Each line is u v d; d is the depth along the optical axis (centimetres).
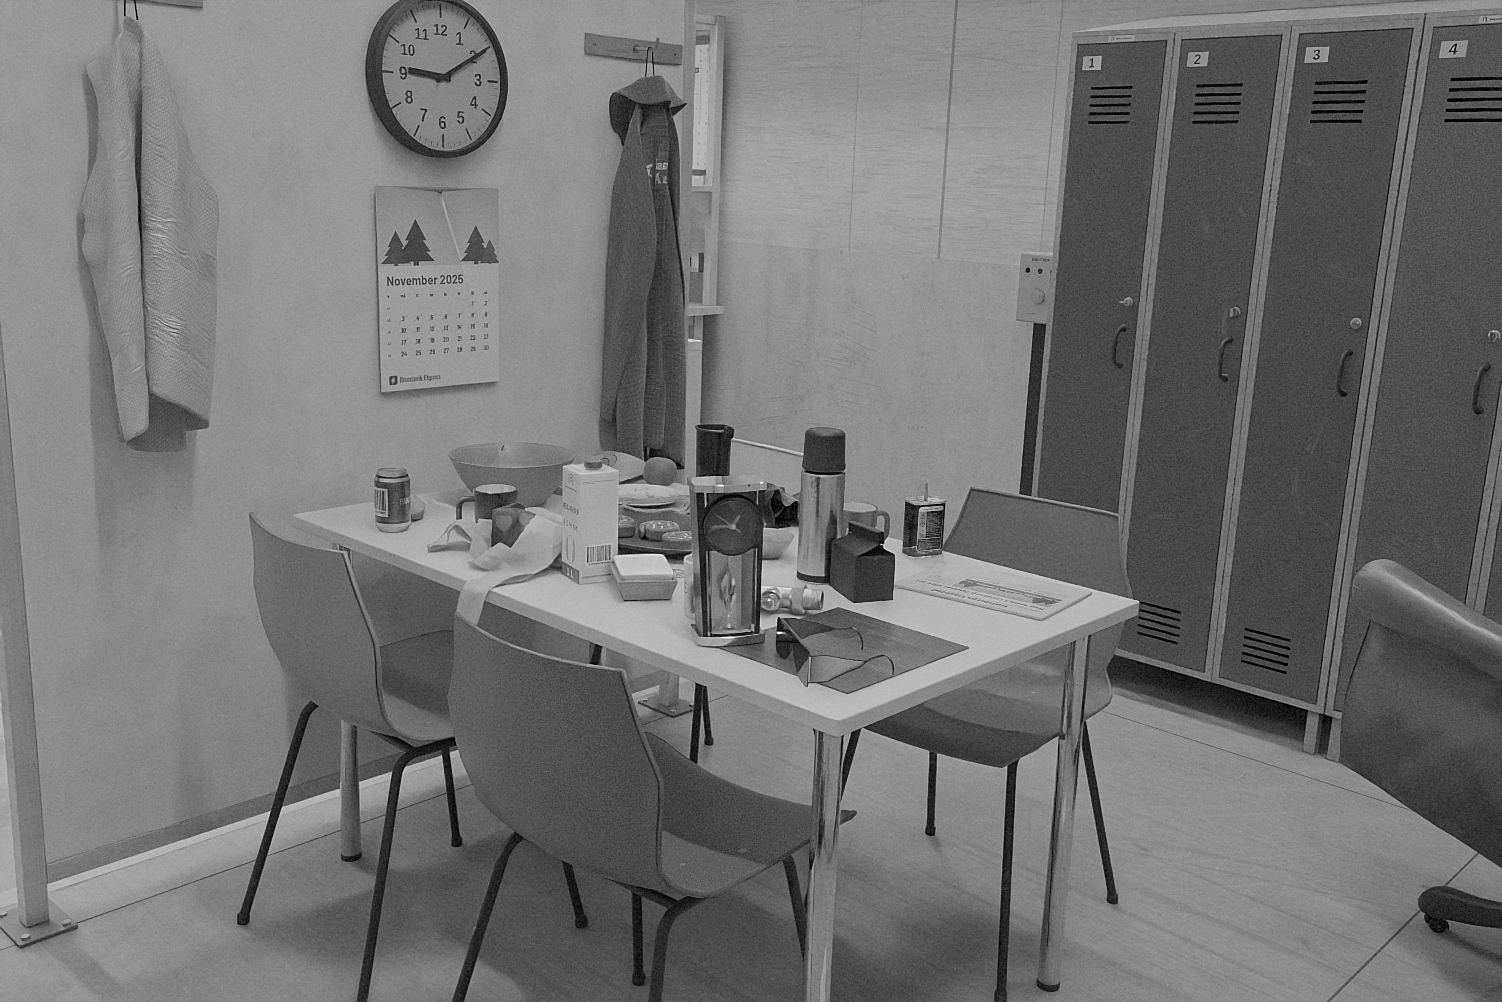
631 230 321.0
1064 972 257.1
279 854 289.7
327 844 294.5
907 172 482.0
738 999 244.7
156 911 267.0
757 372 544.5
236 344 266.7
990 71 453.9
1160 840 310.3
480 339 305.5
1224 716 384.7
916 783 334.2
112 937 257.9
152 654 266.0
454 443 307.2
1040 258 438.8
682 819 212.5
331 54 270.0
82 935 258.3
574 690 177.6
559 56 308.8
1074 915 277.1
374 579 298.7
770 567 248.1
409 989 244.4
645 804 177.7
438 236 292.9
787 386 534.6
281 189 267.6
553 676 178.7
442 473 306.3
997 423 470.9
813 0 499.8
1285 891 290.3
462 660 194.3
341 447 287.0
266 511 277.5
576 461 317.6
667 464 304.4
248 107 260.1
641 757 175.9
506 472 274.9
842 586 232.8
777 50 514.6
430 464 303.6
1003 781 337.3
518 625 330.1
